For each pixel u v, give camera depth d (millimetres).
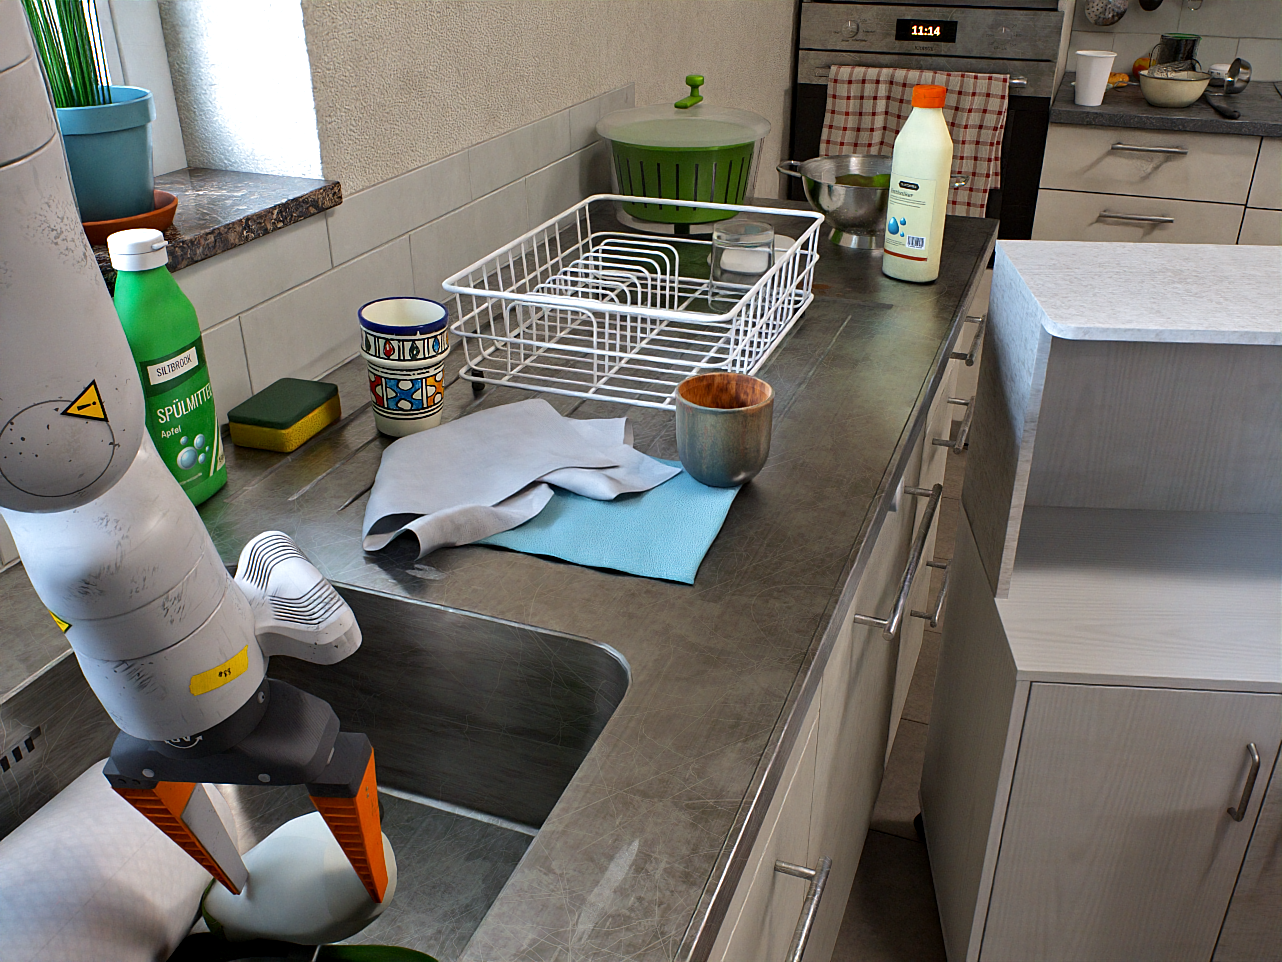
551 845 629
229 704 520
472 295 1193
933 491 1416
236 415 1054
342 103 1187
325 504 983
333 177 1193
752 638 800
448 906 819
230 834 778
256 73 1153
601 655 797
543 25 1574
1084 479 1579
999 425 1407
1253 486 1564
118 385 406
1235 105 2677
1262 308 1224
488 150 1473
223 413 1082
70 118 911
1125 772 1325
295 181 1166
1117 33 3059
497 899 597
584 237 1691
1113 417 1534
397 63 1267
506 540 923
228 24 1140
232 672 514
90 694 807
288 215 1101
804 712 771
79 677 796
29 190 371
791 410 1157
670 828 640
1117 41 3066
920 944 1682
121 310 881
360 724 910
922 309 1410
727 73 2369
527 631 814
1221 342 1171
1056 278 1314
